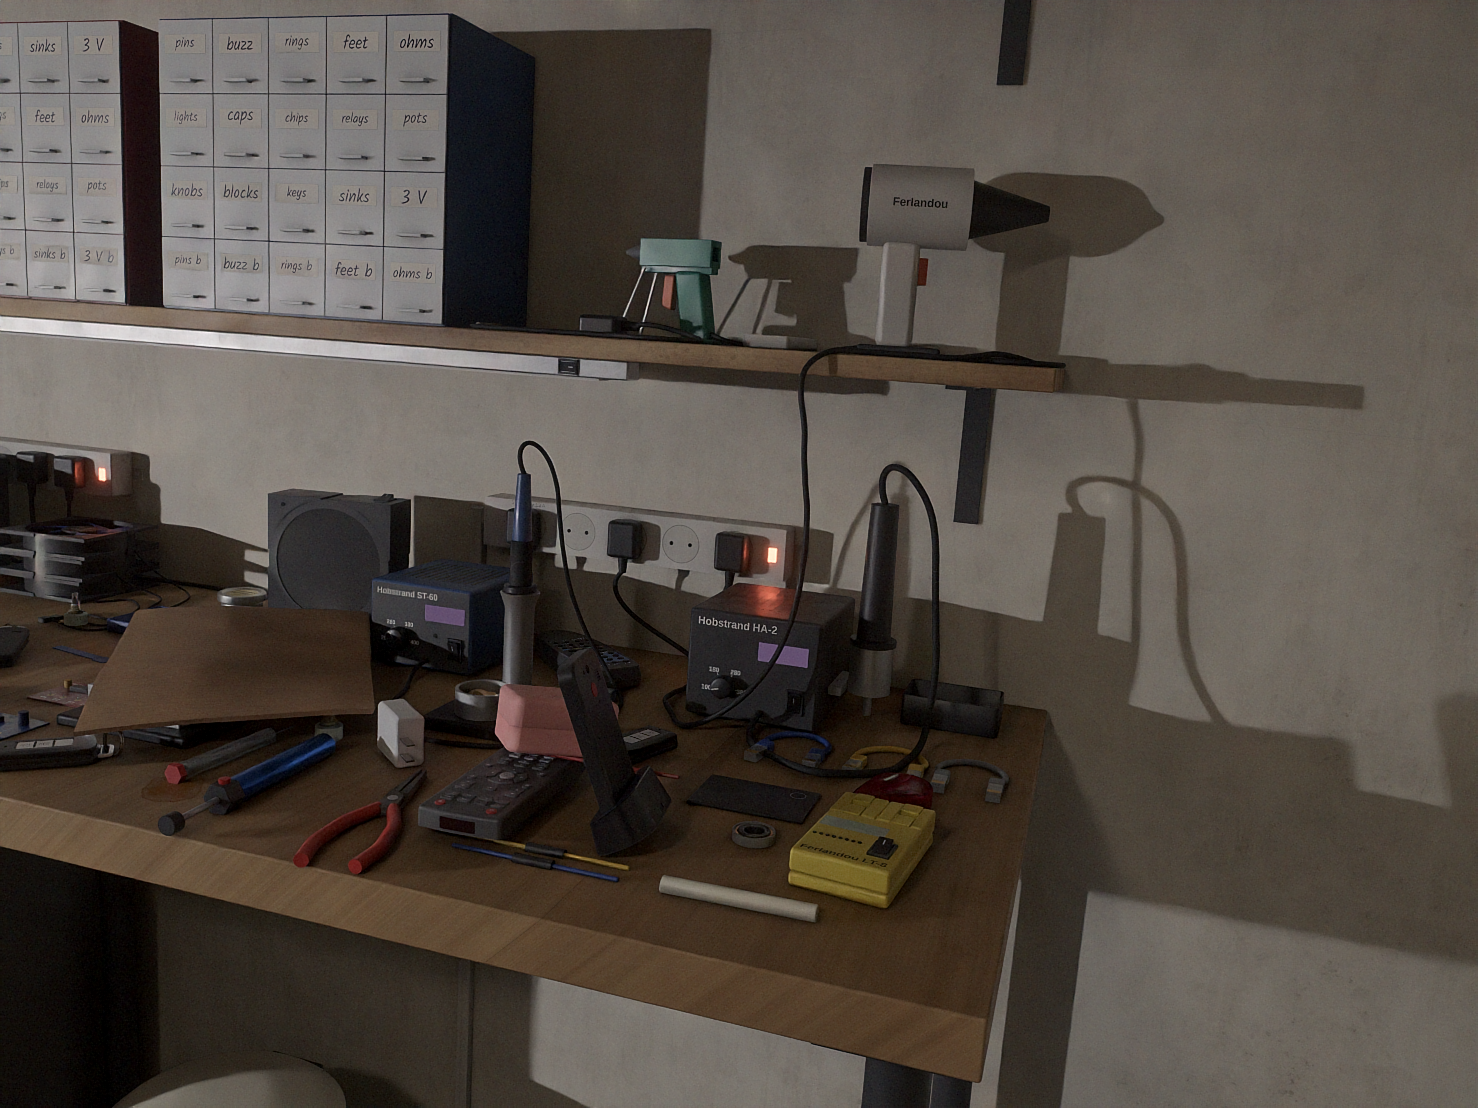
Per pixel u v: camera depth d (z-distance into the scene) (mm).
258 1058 1314
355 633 1141
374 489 1387
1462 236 1018
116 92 1200
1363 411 1061
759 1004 660
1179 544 1125
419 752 919
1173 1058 1199
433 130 1100
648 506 1285
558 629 1340
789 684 1047
